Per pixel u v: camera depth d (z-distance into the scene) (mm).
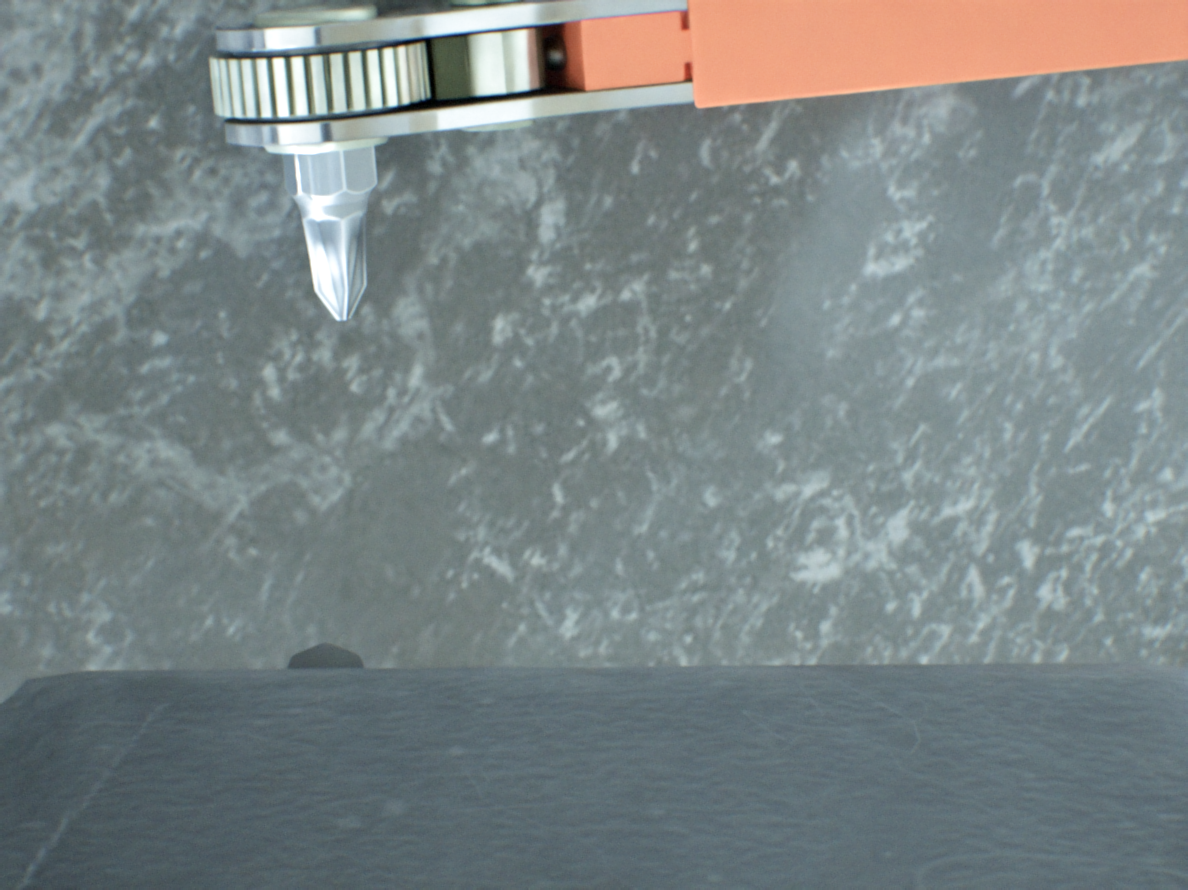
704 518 359
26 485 331
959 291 365
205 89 331
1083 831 65
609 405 353
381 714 71
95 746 69
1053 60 338
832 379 361
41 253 328
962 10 334
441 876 63
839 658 368
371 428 343
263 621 343
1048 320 370
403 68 316
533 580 353
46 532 333
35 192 326
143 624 338
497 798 67
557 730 70
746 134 353
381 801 66
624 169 348
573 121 345
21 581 333
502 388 348
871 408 364
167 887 63
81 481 333
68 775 68
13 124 324
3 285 327
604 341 351
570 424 351
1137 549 379
